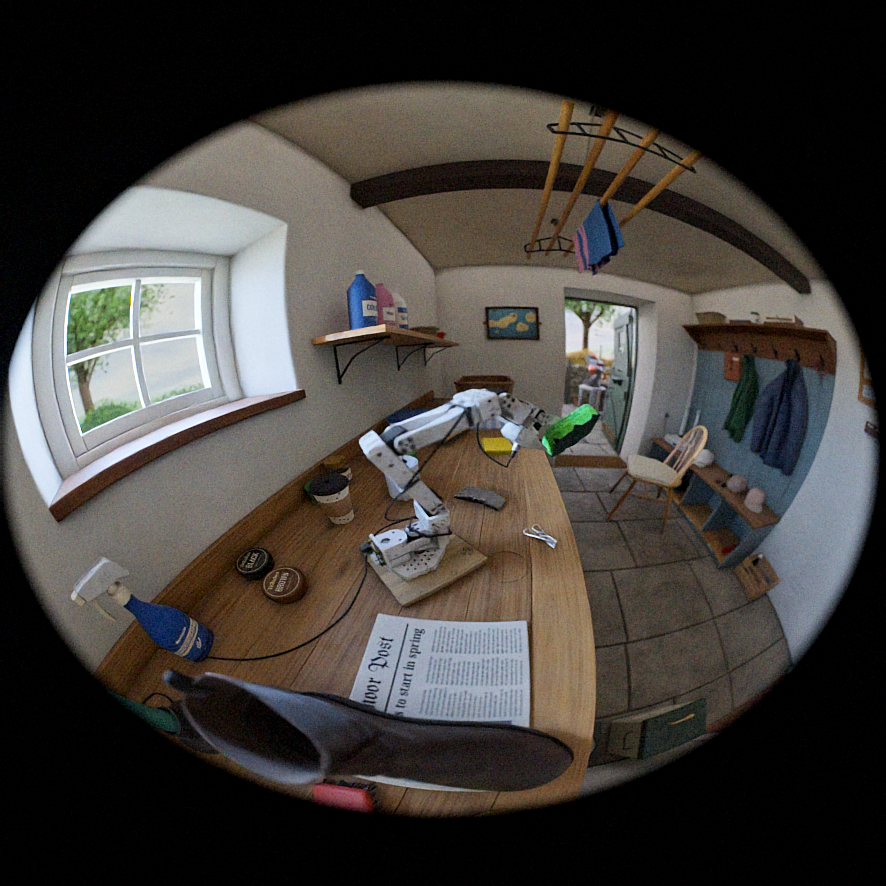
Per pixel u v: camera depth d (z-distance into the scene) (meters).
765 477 0.642
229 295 0.423
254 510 0.405
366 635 0.230
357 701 0.124
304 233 0.361
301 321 0.491
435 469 0.690
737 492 0.818
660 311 1.287
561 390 1.935
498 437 0.909
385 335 0.579
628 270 1.099
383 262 0.811
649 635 0.557
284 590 0.269
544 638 0.208
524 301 1.617
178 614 0.129
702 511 1.189
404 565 0.332
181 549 0.231
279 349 0.489
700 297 0.957
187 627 0.126
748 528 0.707
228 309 0.445
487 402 0.267
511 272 1.499
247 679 0.114
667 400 1.676
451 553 0.366
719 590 0.570
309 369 0.562
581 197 0.399
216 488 0.328
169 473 0.234
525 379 1.965
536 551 0.368
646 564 0.997
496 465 0.691
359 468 0.720
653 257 0.744
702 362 1.257
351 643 0.215
